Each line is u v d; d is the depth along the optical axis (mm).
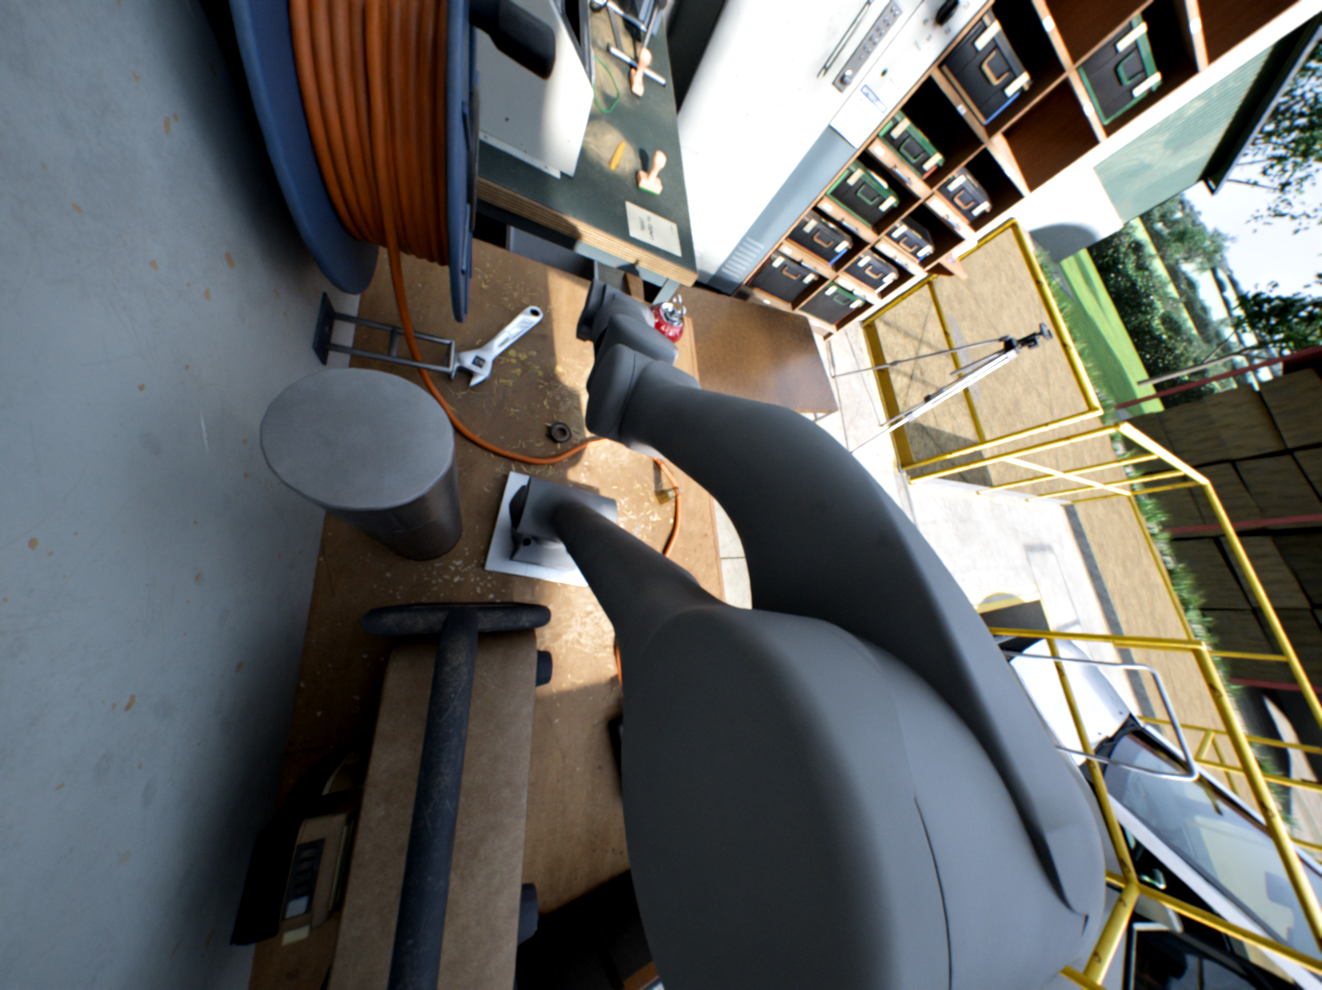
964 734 57
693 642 70
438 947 163
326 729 343
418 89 222
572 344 594
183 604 199
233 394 230
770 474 97
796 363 1751
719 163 1536
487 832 228
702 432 121
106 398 152
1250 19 1290
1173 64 1432
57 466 135
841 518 84
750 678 55
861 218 1907
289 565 313
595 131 825
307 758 332
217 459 219
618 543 189
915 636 69
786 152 1513
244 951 276
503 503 466
